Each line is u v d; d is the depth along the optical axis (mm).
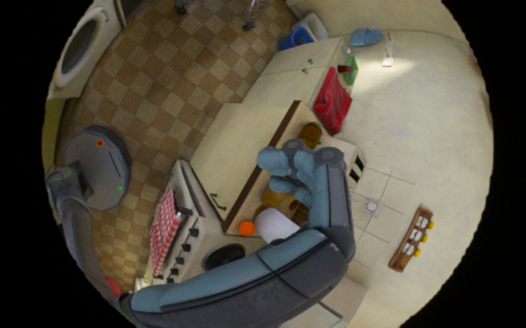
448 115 483
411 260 373
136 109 879
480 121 253
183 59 994
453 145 426
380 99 865
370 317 300
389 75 871
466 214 230
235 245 551
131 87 813
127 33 646
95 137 559
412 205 507
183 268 456
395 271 398
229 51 1193
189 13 881
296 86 900
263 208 580
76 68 309
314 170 82
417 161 572
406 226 482
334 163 73
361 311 361
